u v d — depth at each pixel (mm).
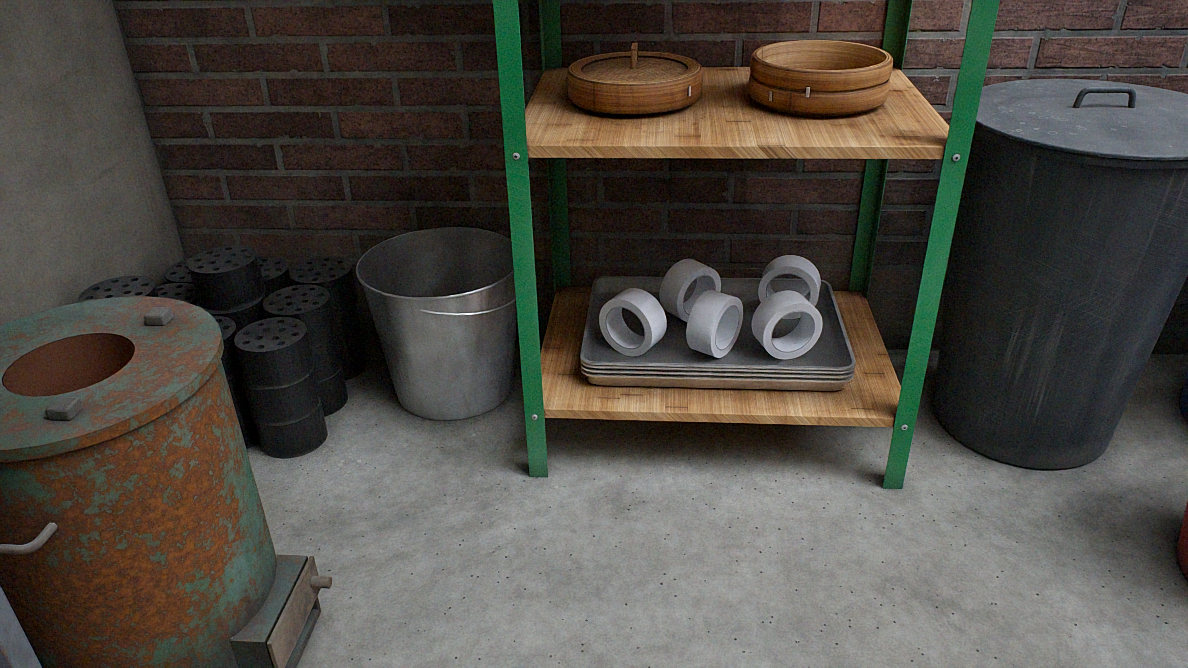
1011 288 1349
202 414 977
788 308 1448
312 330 1589
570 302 1750
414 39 1587
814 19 1516
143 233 1706
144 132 1702
